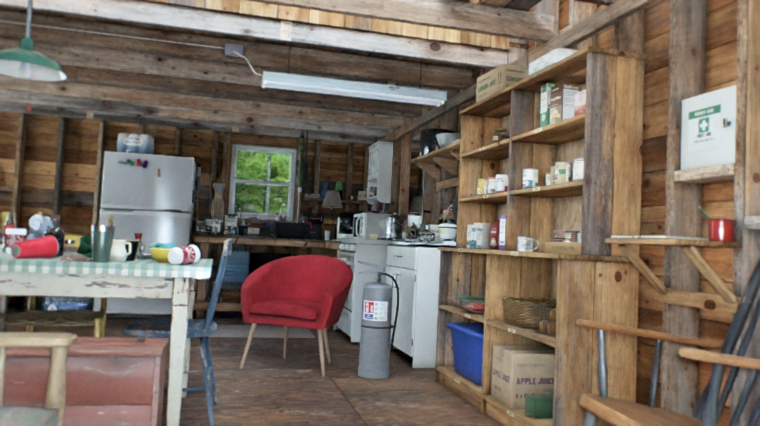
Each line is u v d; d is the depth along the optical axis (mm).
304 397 3484
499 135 4019
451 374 3817
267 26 3795
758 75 2247
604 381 1885
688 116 2555
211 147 7421
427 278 4499
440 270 4082
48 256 2716
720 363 1415
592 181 2713
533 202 3454
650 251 2918
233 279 6452
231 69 4926
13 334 1715
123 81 5290
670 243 2175
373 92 4110
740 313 1961
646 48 3034
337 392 3635
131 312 6193
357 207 7839
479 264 4152
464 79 4773
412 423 3082
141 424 2305
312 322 4011
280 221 7437
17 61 2990
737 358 1409
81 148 7045
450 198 5365
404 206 6533
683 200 2597
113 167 6224
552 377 3126
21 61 2752
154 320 3115
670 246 2578
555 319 2907
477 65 4151
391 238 5563
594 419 1843
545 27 3598
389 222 5538
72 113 6857
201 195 7361
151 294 2672
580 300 2676
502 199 3767
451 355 4077
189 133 7353
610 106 2751
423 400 3546
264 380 3849
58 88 5717
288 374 4050
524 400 3089
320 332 4069
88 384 2265
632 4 2848
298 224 6847
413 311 4464
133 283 2655
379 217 6459
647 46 3028
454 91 5413
